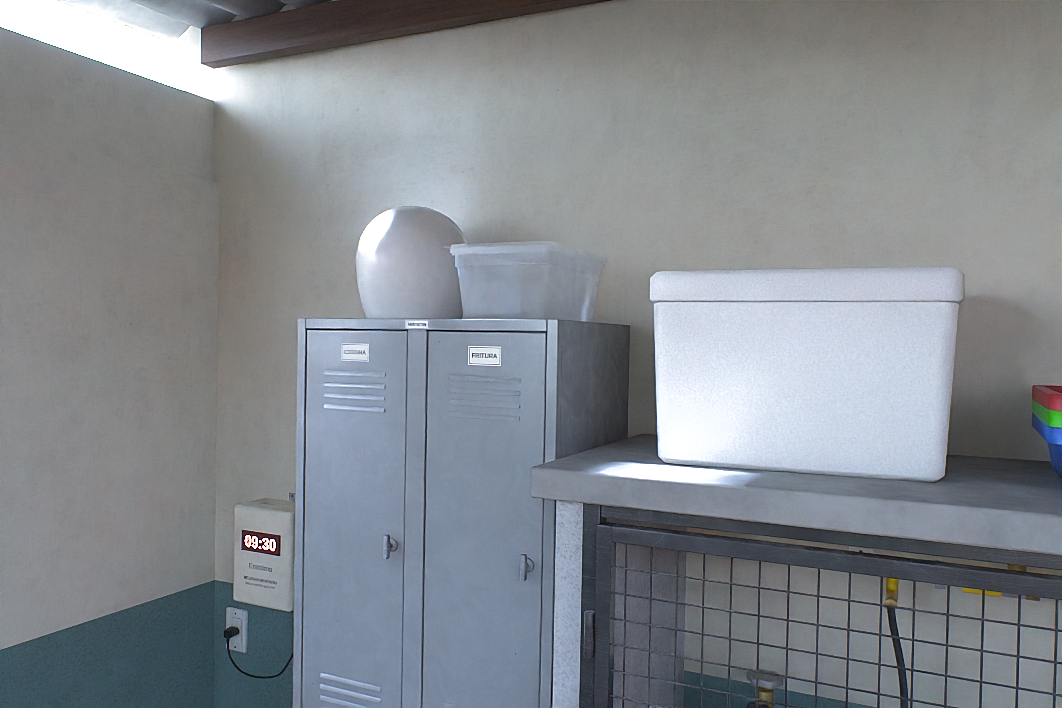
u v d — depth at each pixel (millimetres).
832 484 1192
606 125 1854
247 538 2166
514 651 1516
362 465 1662
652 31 1806
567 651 1349
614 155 1846
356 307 2159
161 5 2150
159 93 2203
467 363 1555
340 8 2080
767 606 1710
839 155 1642
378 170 2125
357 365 1665
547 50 1915
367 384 1654
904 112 1590
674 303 1345
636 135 1824
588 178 1874
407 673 1617
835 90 1644
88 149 2021
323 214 2203
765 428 1303
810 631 1673
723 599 1749
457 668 1570
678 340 1346
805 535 1159
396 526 1628
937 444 1215
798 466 1288
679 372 1349
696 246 1768
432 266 1721
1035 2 1495
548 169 1917
